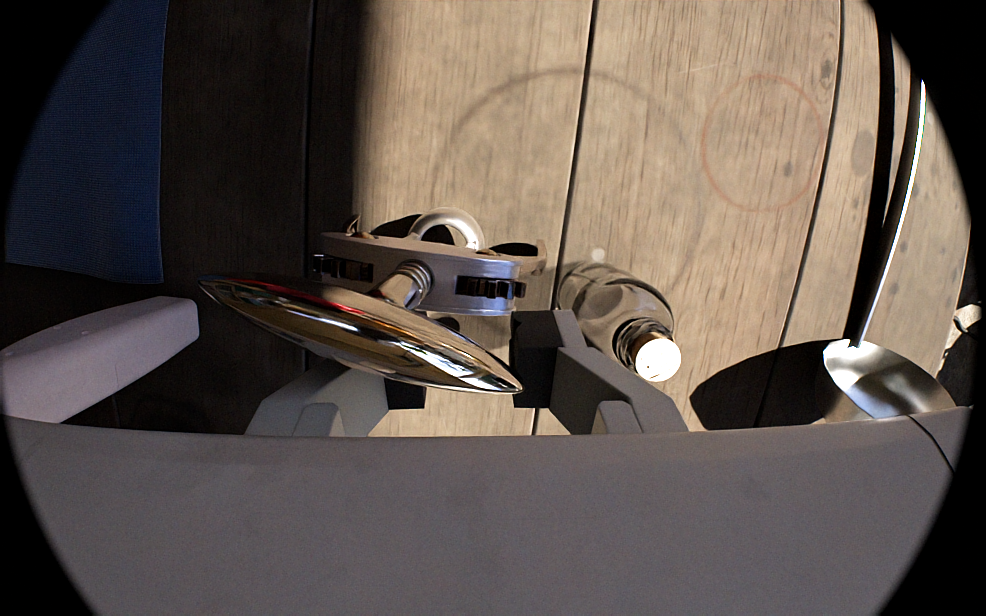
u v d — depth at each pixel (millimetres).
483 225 228
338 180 222
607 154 217
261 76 208
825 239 226
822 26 195
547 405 97
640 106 210
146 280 231
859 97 204
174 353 219
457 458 53
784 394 252
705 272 232
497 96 210
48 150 214
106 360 169
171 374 255
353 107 213
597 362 83
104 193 219
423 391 95
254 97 211
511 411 257
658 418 70
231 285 68
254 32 202
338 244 124
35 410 132
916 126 192
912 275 230
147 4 194
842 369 245
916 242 224
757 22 196
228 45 203
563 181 221
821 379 217
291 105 212
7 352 132
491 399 255
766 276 232
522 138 216
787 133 211
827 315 238
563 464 52
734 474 51
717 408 255
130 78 205
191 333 235
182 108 212
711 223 225
